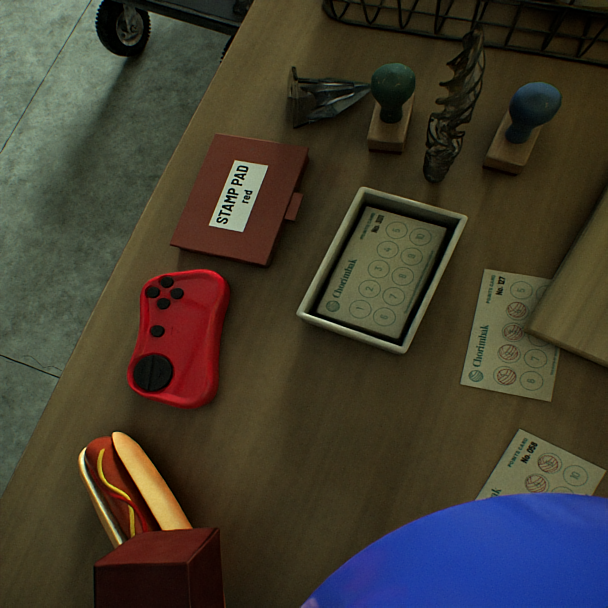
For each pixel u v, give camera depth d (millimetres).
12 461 1269
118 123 1474
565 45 336
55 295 1366
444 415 291
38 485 320
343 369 307
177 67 1490
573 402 281
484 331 298
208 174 338
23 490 321
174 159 364
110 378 330
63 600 300
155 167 1414
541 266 303
